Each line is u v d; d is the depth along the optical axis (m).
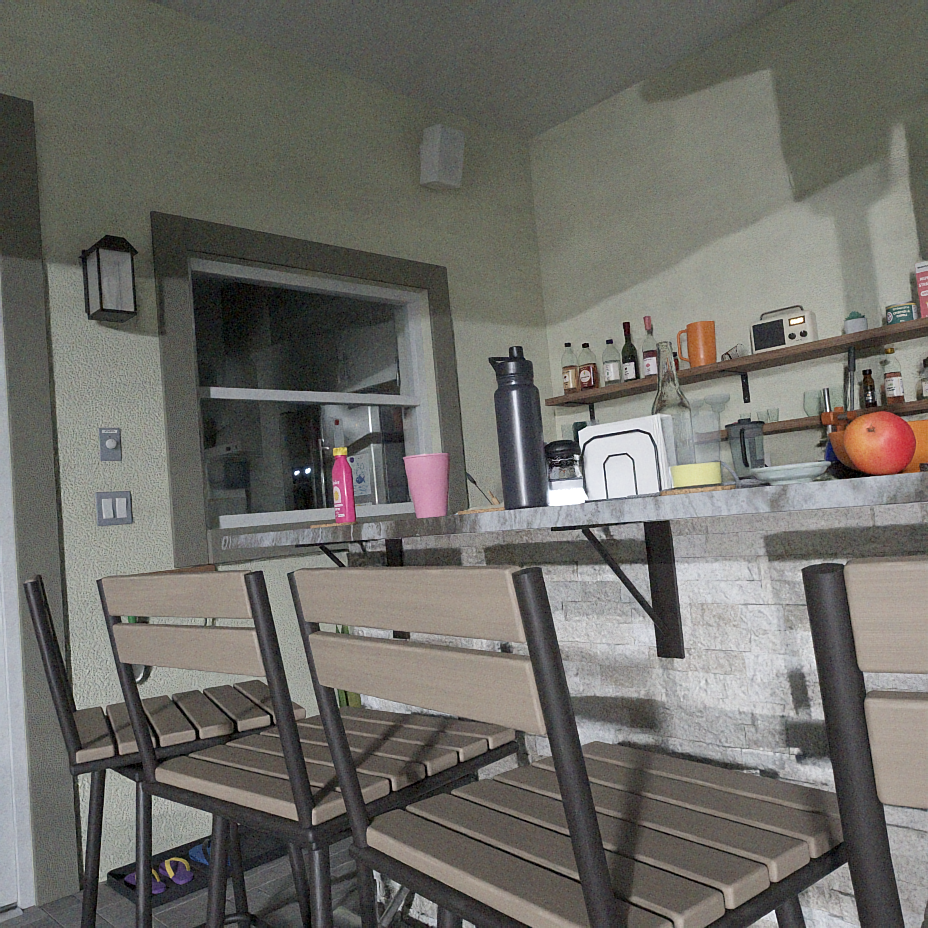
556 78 3.954
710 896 0.664
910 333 3.057
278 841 2.854
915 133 3.171
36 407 2.671
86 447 2.784
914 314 3.072
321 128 3.613
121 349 2.902
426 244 3.971
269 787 1.052
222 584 0.968
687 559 1.367
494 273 4.283
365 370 4.726
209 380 7.363
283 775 1.101
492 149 4.378
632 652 1.451
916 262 3.178
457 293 4.080
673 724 1.389
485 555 1.706
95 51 2.954
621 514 1.093
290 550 3.228
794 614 1.233
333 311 4.898
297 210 3.479
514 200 4.456
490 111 4.220
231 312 6.506
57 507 2.701
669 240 3.958
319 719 1.402
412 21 3.397
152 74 3.095
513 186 4.463
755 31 3.625
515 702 0.615
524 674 0.600
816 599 0.418
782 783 0.901
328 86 3.665
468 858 0.780
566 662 1.558
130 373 2.915
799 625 1.229
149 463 2.926
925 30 3.138
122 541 2.832
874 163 3.281
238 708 1.551
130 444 2.887
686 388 3.909
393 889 1.959
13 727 2.549
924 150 3.150
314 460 4.744
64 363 2.765
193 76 3.212
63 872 2.578
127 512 2.849
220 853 1.201
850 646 0.415
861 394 3.335
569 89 4.070
